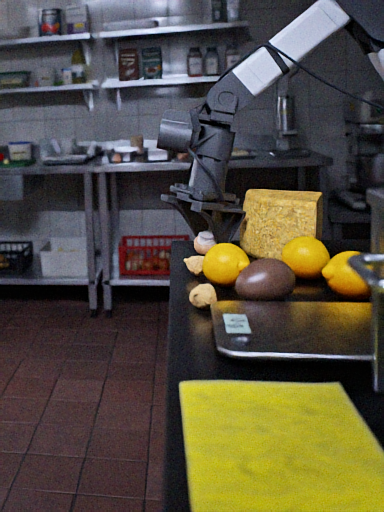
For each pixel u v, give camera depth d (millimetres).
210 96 1027
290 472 440
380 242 538
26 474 2074
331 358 599
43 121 4209
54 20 3908
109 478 2026
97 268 3806
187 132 1048
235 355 619
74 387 2700
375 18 946
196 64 3729
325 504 404
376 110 3285
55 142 3784
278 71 1006
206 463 457
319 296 835
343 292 798
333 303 749
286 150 3548
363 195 3644
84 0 4068
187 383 588
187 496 425
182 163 3357
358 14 951
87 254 3552
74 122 4164
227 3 3711
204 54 3943
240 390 564
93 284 3562
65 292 4110
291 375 602
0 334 3395
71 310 3736
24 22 4167
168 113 1061
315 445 472
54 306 3836
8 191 3594
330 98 3812
